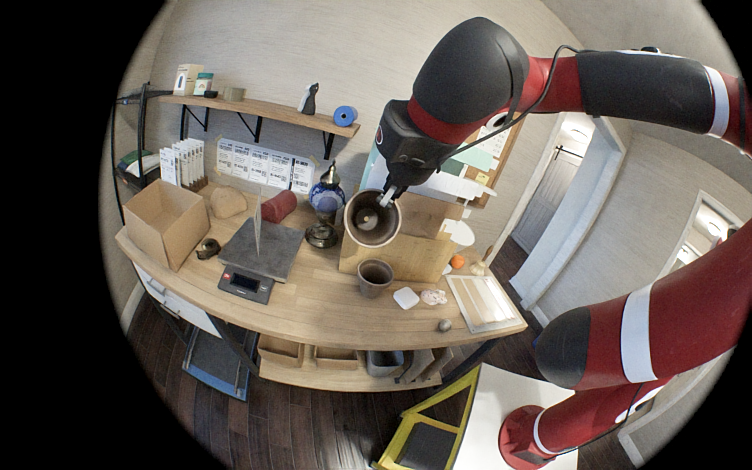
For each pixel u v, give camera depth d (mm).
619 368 84
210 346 415
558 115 996
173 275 199
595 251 1603
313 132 721
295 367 663
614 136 1228
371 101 738
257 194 741
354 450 433
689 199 718
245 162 656
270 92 576
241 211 582
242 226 491
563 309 1737
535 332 1763
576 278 1723
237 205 558
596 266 1548
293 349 747
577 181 1974
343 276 597
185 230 269
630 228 1291
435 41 681
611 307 136
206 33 253
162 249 167
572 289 1724
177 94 234
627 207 1356
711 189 475
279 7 393
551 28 730
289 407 503
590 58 147
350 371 802
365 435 550
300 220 740
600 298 1394
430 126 193
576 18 607
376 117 775
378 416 695
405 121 199
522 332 1726
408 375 862
